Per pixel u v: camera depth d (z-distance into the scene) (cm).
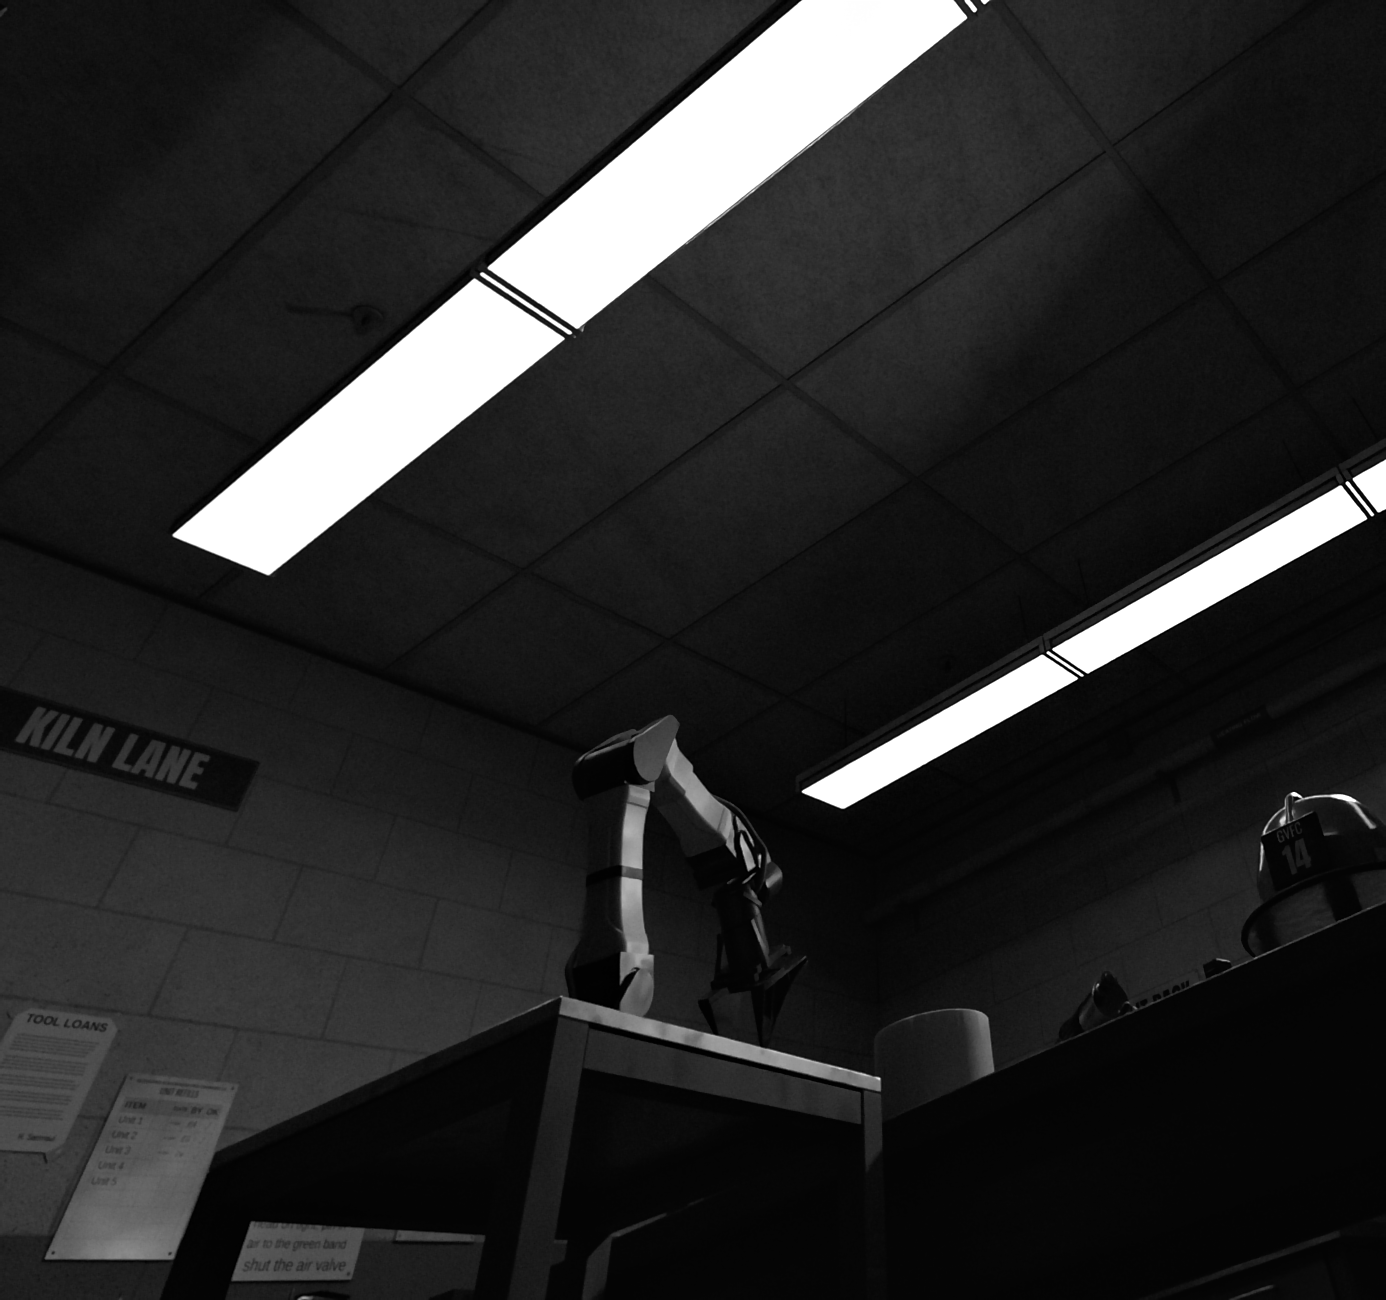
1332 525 335.8
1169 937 404.4
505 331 228.9
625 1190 118.4
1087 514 369.1
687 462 316.8
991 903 460.3
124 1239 232.4
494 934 338.7
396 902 319.1
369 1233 269.7
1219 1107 128.9
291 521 253.3
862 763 379.3
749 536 343.9
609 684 382.6
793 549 352.3
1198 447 356.4
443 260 256.8
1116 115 265.2
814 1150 112.2
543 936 352.1
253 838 296.4
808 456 324.7
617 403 296.5
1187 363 328.6
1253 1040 104.7
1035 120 261.8
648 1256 126.2
